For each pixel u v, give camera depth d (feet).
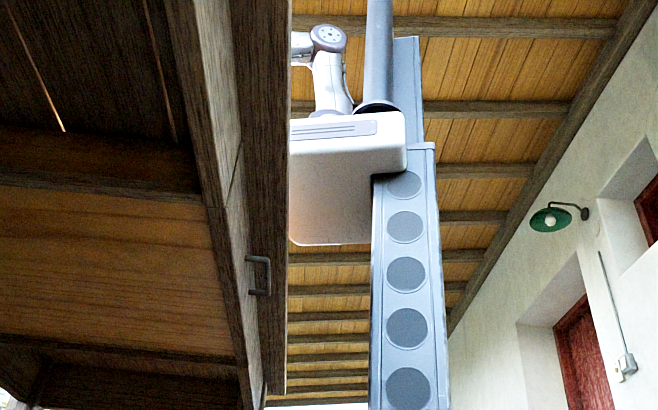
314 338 19.510
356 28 8.814
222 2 1.639
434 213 2.602
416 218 2.602
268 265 2.690
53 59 2.003
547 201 11.878
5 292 2.907
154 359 3.404
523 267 12.864
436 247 2.484
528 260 12.605
